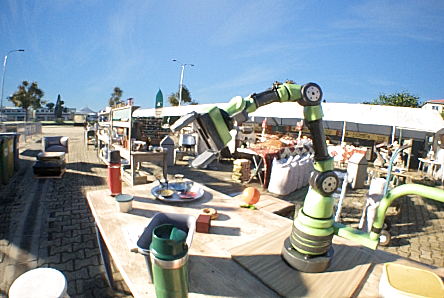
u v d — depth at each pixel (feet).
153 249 1.032
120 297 3.438
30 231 4.781
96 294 3.322
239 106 1.586
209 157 1.486
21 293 1.575
